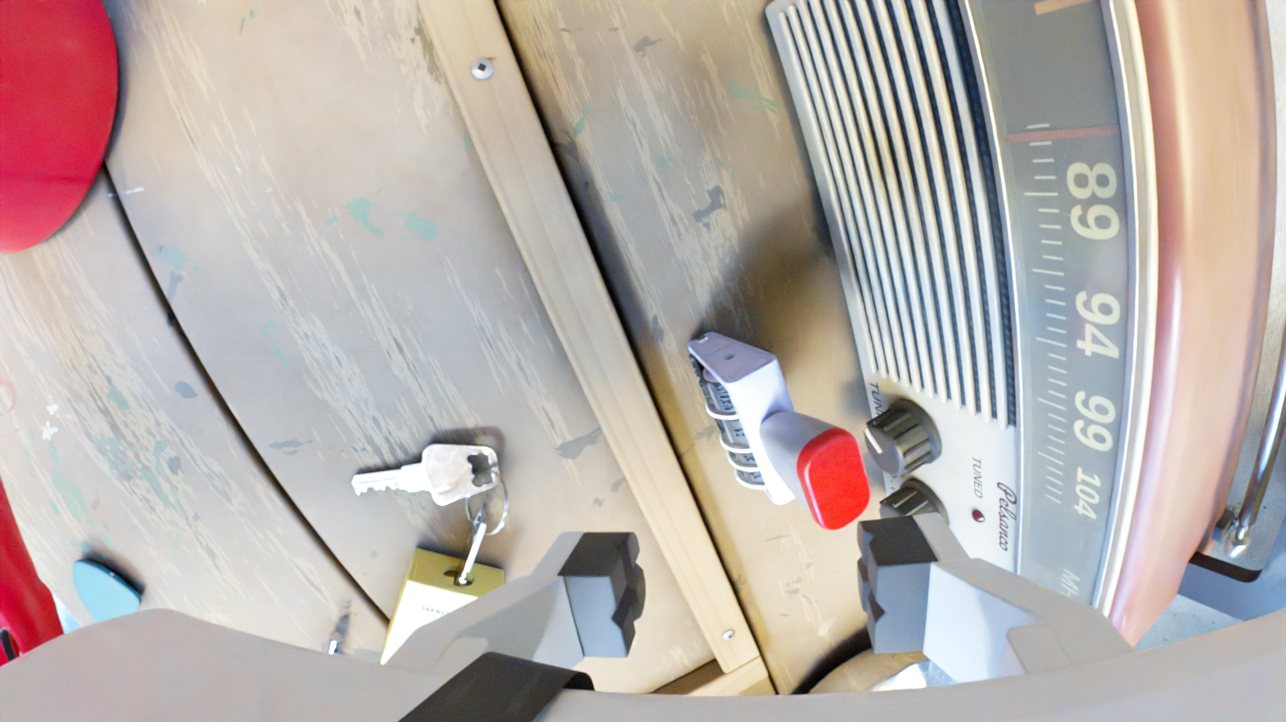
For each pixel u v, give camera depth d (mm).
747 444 170
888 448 185
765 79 175
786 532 243
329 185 138
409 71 136
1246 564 226
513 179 145
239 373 142
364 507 170
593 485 200
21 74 64
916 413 184
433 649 59
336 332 151
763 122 180
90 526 131
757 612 254
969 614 61
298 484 159
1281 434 107
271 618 167
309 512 163
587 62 154
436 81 140
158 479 139
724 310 197
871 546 74
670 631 237
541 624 73
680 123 170
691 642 245
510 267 165
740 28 166
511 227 150
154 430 135
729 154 179
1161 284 83
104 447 128
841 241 182
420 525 180
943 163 123
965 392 154
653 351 192
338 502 166
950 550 69
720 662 238
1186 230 75
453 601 170
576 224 156
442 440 174
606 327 169
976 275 129
